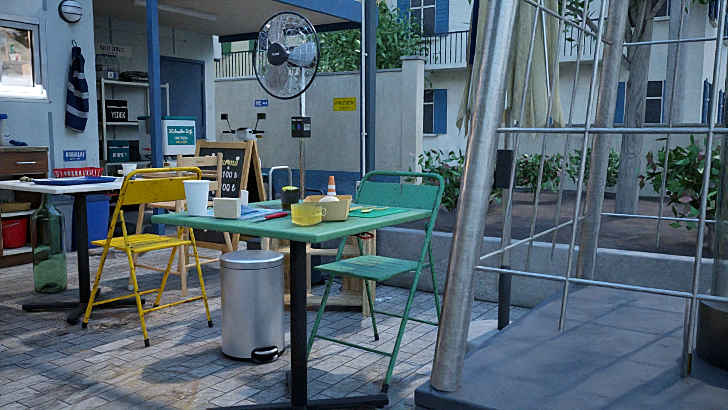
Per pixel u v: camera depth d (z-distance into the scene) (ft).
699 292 10.462
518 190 25.959
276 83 13.492
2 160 15.118
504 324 9.773
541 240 13.929
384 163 30.876
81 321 11.158
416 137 29.709
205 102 30.815
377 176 31.163
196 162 12.930
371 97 13.285
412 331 10.681
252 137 25.238
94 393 8.092
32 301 12.456
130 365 9.067
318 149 33.022
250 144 14.315
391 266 8.811
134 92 27.481
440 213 18.734
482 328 9.947
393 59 62.764
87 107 18.181
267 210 7.335
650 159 12.872
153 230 20.070
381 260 9.242
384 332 10.621
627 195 18.244
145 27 27.726
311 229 6.001
